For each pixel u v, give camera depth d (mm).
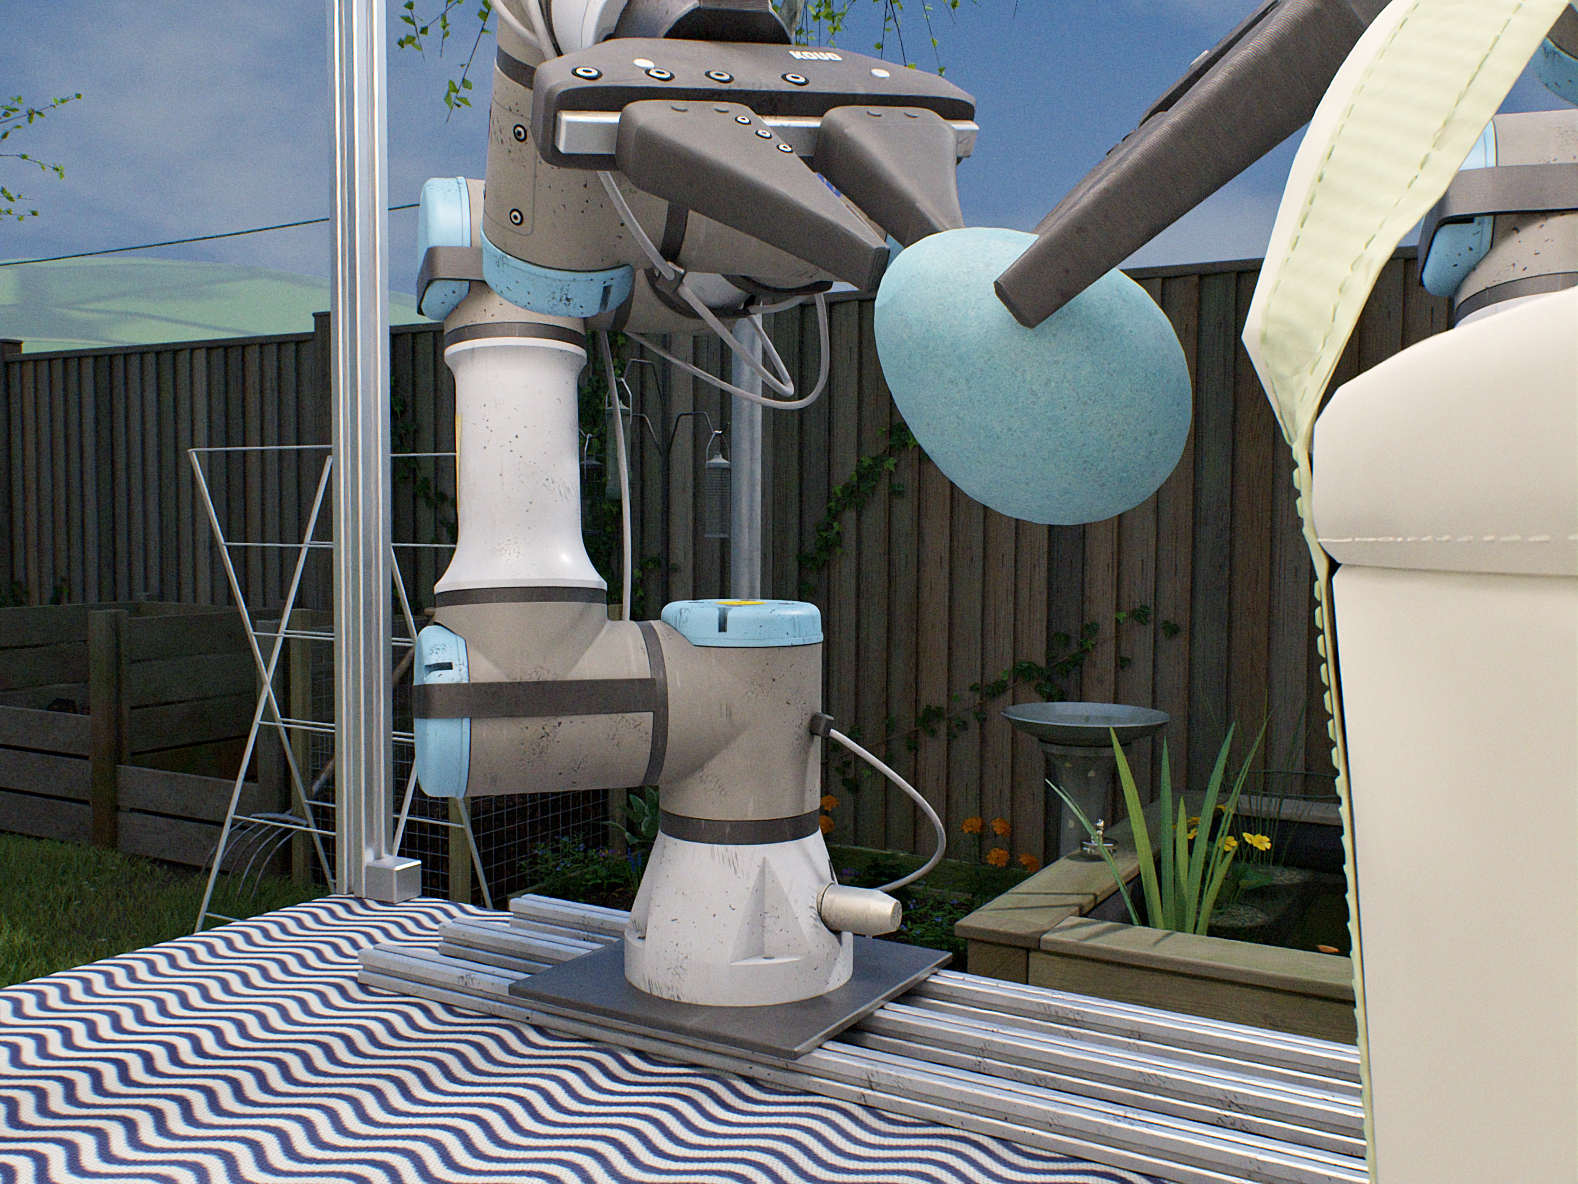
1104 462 304
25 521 6202
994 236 307
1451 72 171
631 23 440
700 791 766
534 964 877
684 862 770
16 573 6254
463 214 734
